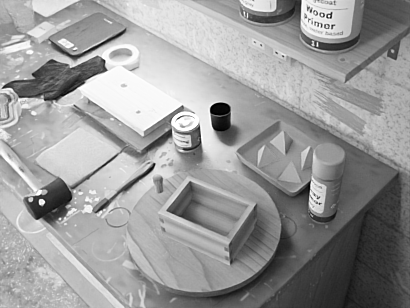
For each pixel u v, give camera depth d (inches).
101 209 53.10
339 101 55.41
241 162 56.45
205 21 64.55
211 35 65.15
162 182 52.71
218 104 60.02
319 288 60.62
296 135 57.92
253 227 47.93
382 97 50.97
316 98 57.67
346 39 38.54
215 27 63.77
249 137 58.97
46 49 73.13
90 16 77.02
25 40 75.02
